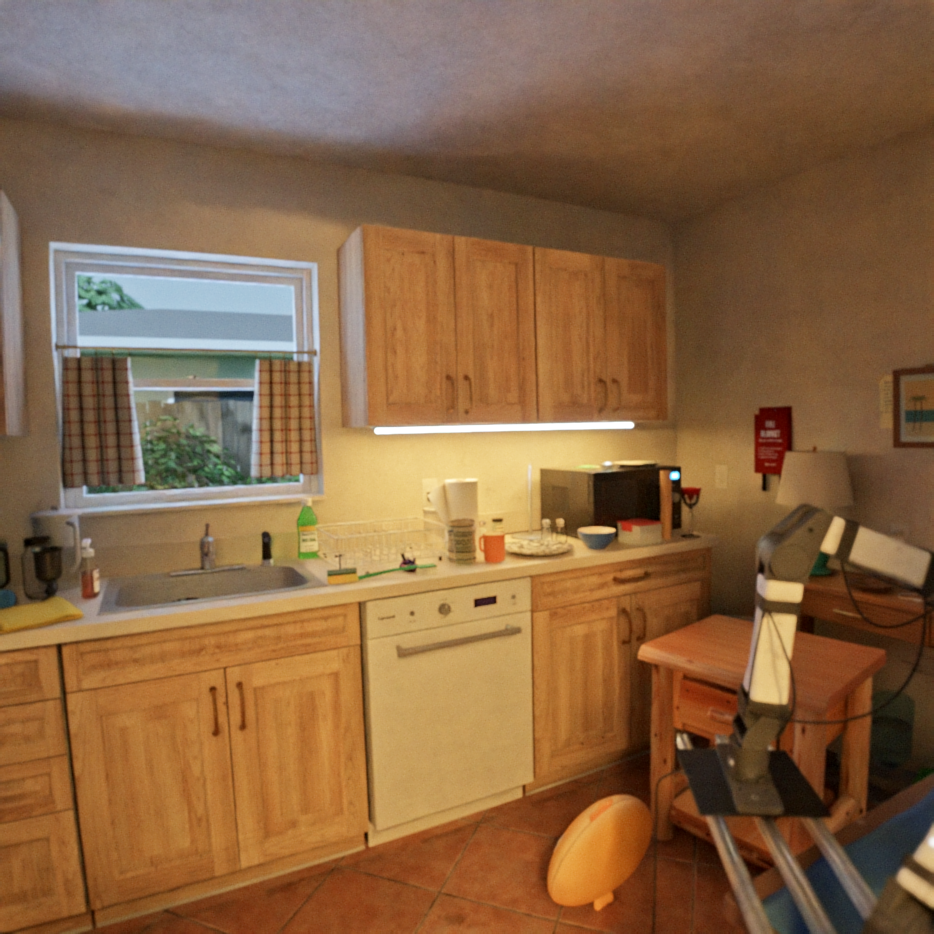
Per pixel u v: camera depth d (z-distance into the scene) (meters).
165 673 1.651
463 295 2.297
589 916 1.676
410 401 2.225
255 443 2.356
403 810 1.966
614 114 2.051
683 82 1.851
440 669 2.009
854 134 2.179
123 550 2.086
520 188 2.697
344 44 1.629
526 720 2.170
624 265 2.642
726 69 1.776
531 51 1.687
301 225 2.341
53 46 1.548
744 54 1.698
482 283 2.333
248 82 1.791
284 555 2.339
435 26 1.566
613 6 1.496
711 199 2.854
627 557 2.330
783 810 0.896
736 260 2.861
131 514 2.112
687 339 3.159
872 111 2.006
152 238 2.108
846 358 2.417
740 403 2.888
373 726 1.909
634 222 3.086
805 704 1.583
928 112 1.998
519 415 2.427
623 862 1.649
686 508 3.222
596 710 2.341
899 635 1.965
